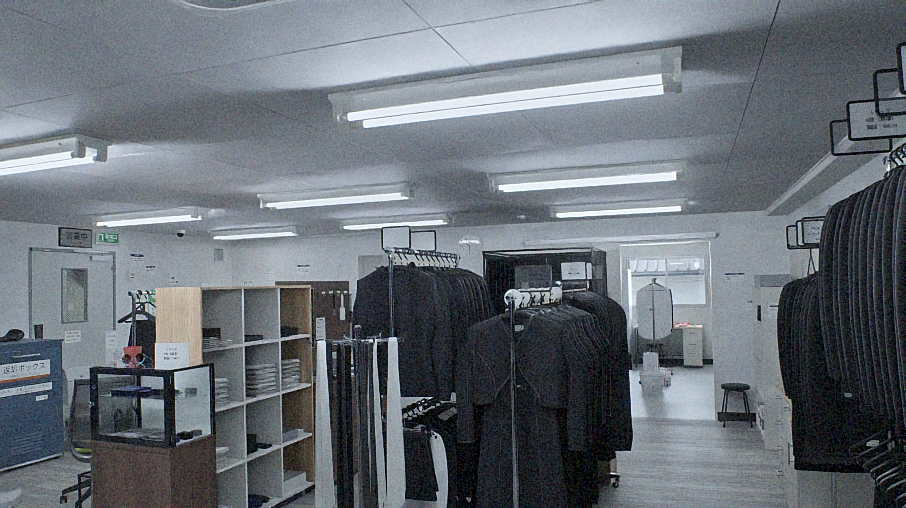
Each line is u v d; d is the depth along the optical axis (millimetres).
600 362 3513
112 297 7773
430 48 2079
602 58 2172
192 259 9095
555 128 3209
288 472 5266
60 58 2042
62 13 1708
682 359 12579
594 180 4294
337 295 6359
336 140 3361
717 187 5397
